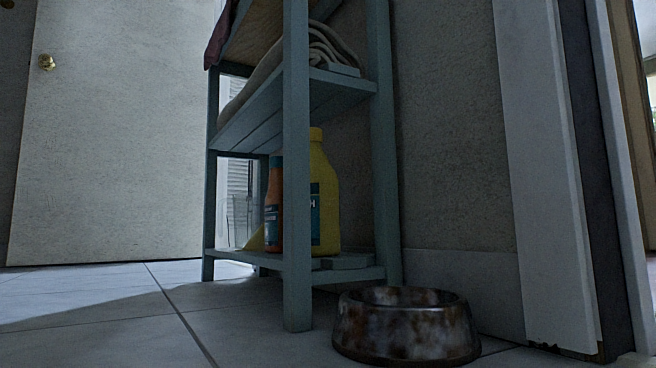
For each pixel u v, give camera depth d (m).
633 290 0.358
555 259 0.355
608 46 0.402
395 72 0.613
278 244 0.652
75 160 1.618
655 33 3.781
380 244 0.552
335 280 0.494
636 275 0.357
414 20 0.579
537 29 0.386
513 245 0.408
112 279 1.045
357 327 0.356
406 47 0.592
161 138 1.829
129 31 1.820
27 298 0.740
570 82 0.368
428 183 0.530
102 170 1.669
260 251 0.756
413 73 0.573
